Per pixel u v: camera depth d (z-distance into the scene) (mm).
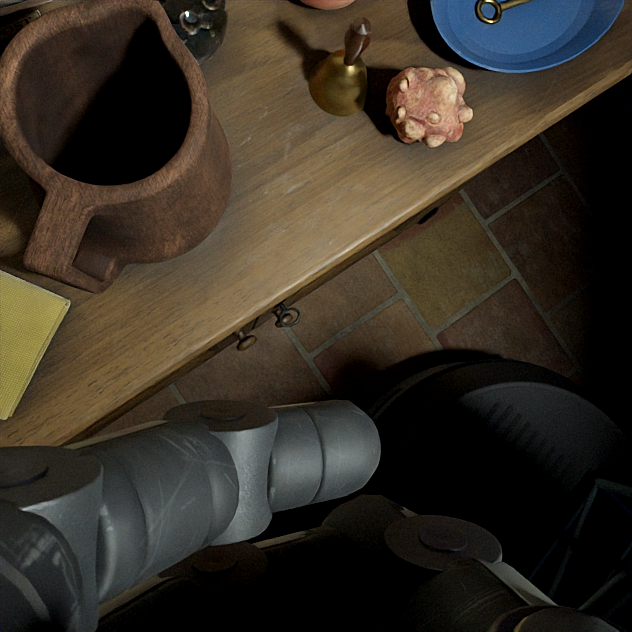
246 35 529
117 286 485
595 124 1558
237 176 516
